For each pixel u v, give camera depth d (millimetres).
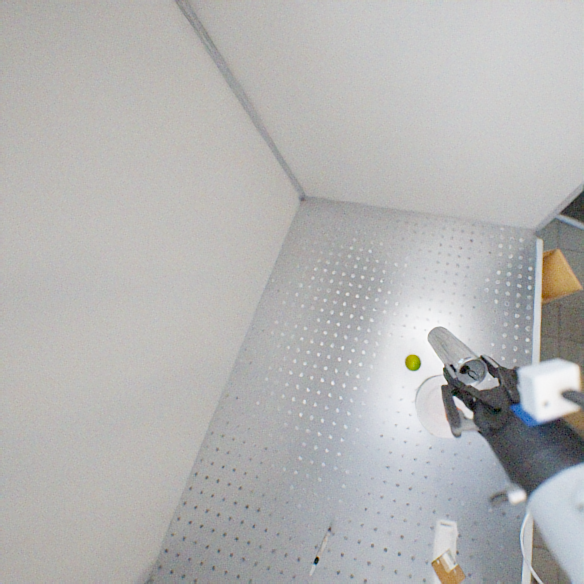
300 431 674
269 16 413
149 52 387
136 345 459
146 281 454
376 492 620
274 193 770
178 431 589
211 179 545
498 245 833
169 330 518
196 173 508
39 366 337
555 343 1397
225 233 614
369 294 796
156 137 423
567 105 453
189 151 484
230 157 582
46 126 300
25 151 288
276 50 463
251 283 749
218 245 600
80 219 349
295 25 419
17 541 344
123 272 415
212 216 567
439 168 668
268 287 821
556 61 394
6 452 320
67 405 375
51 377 351
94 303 384
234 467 652
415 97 497
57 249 332
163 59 408
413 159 656
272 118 619
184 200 495
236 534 604
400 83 477
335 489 626
